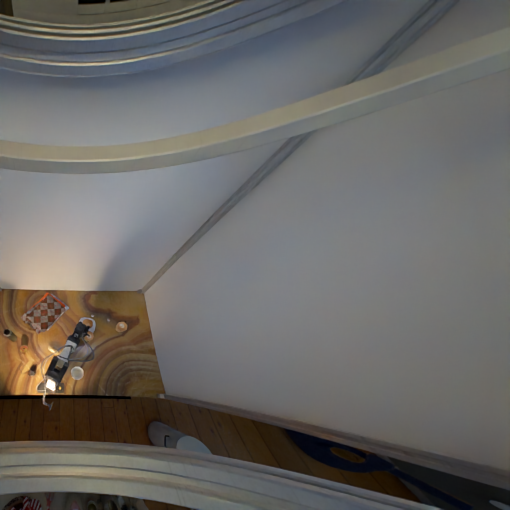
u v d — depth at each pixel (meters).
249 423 1.742
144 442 1.644
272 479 0.168
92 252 0.939
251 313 0.640
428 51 0.509
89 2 0.736
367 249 0.490
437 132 0.471
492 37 0.318
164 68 0.482
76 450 0.168
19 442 0.188
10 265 1.055
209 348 0.771
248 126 0.313
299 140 0.608
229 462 0.184
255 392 0.635
